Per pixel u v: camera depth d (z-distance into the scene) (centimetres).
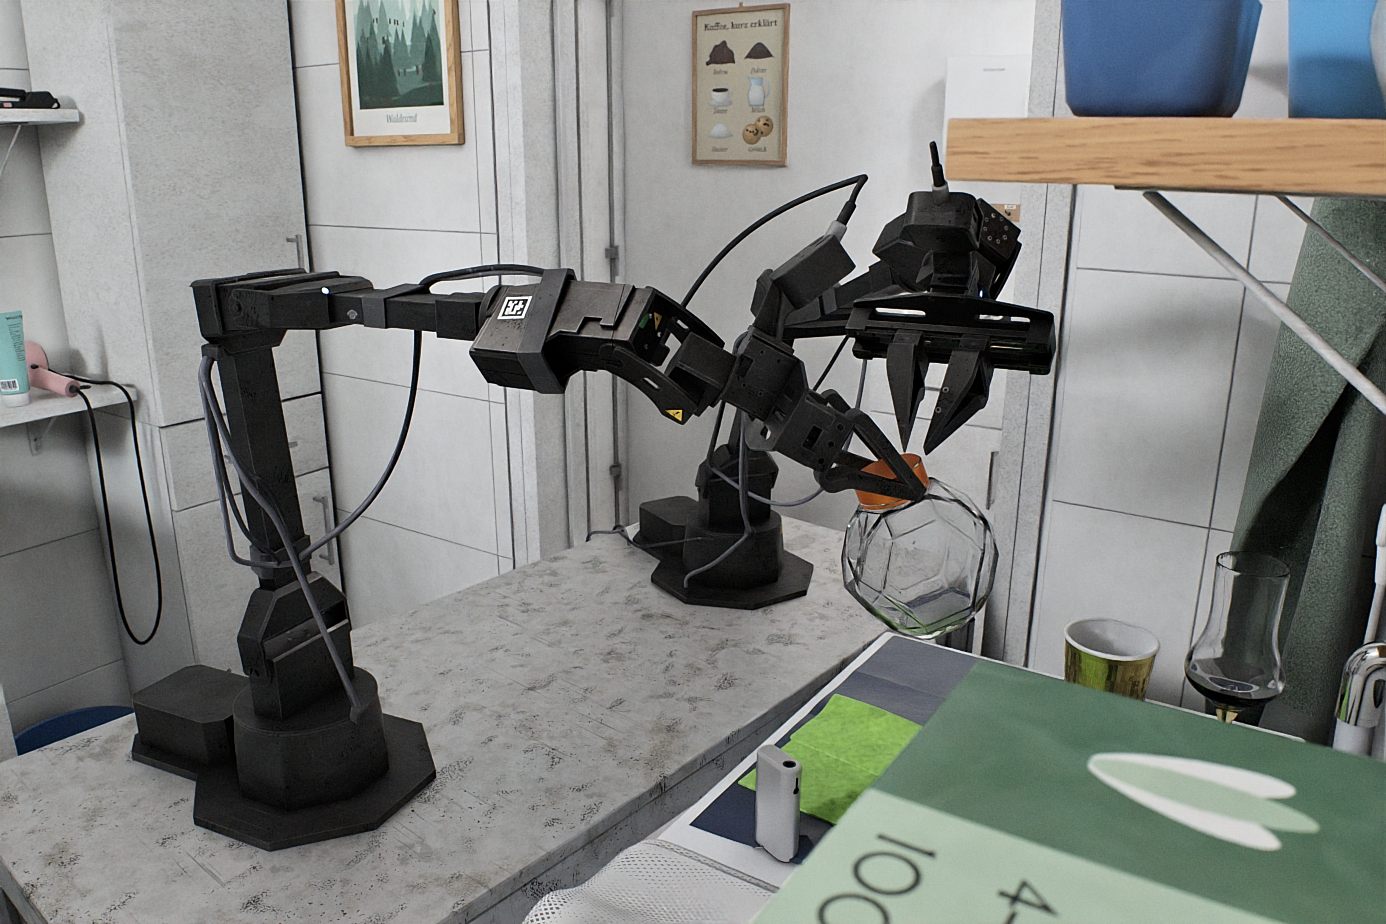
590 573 137.7
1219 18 29.6
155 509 192.9
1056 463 132.0
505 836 84.0
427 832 84.4
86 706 211.7
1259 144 28.3
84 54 170.8
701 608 127.2
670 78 315.8
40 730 200.6
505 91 167.1
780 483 329.1
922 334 75.5
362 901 76.2
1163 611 128.7
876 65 279.1
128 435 192.1
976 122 32.6
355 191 193.5
